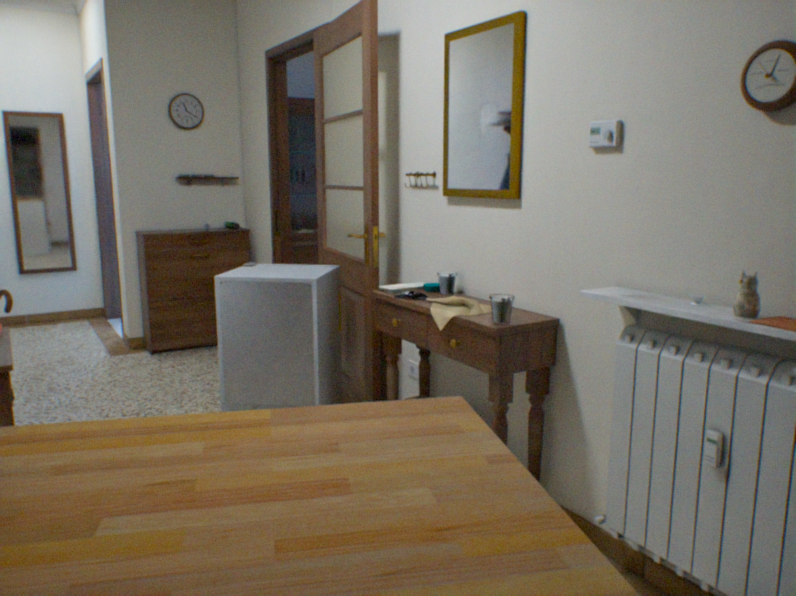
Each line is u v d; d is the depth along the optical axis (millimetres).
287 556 674
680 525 1922
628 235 2118
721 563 1819
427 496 800
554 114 2344
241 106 5207
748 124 1750
